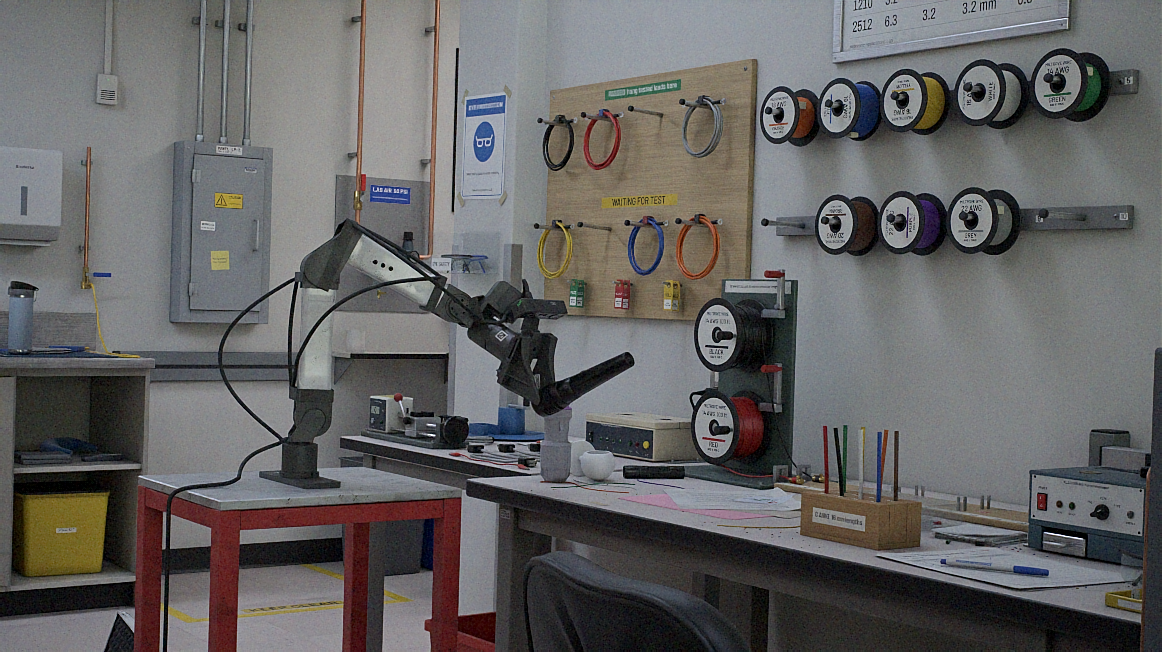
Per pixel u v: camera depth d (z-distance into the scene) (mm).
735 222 3538
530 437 3868
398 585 6357
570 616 1369
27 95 6068
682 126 3635
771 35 3478
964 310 3022
